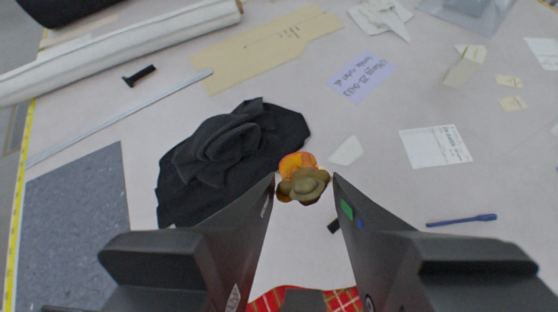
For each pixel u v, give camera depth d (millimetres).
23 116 1824
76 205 464
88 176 495
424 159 463
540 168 440
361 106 537
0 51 2331
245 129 416
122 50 616
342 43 647
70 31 784
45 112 601
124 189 474
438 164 456
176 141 524
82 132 552
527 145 465
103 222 443
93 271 401
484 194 424
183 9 626
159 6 813
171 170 472
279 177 466
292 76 597
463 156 461
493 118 501
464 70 497
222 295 64
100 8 817
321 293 52
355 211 85
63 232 438
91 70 623
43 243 430
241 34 694
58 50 734
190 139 450
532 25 644
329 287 370
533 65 569
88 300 379
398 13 694
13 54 2274
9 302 382
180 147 453
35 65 565
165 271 51
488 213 407
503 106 512
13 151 1647
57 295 385
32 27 2505
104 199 466
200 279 52
